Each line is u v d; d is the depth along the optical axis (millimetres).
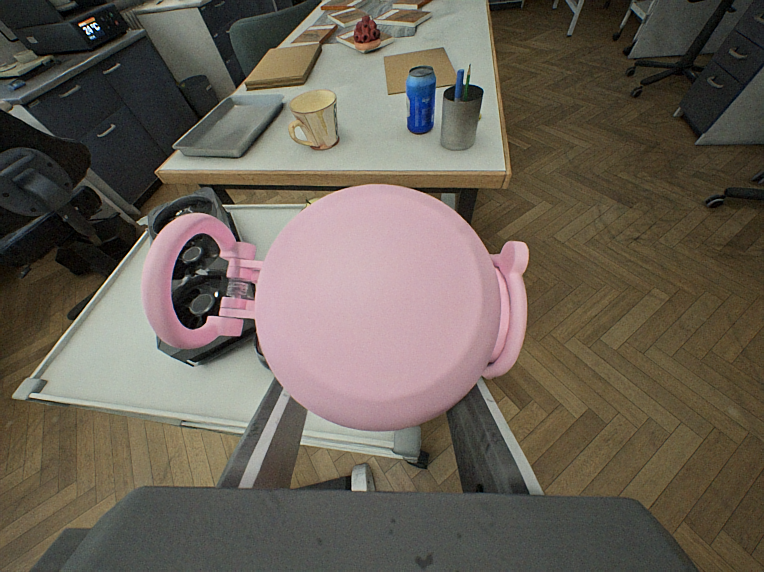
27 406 1327
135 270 524
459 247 58
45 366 424
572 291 1324
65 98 1613
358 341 52
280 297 56
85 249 1372
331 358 53
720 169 1648
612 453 967
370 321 53
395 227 57
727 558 802
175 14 2423
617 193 1639
